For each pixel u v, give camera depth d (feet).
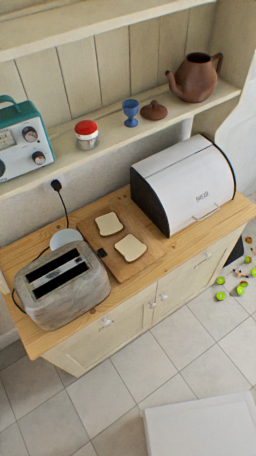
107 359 5.385
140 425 4.757
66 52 2.245
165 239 3.486
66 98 2.532
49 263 2.667
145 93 2.952
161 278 3.560
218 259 4.725
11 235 3.536
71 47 2.239
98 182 3.763
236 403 2.789
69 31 1.619
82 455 4.547
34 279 2.715
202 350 5.415
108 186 3.943
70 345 3.406
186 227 3.579
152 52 2.689
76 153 2.430
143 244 3.321
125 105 2.542
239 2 2.502
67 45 2.211
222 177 3.492
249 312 5.802
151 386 5.093
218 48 2.932
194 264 3.982
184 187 3.307
